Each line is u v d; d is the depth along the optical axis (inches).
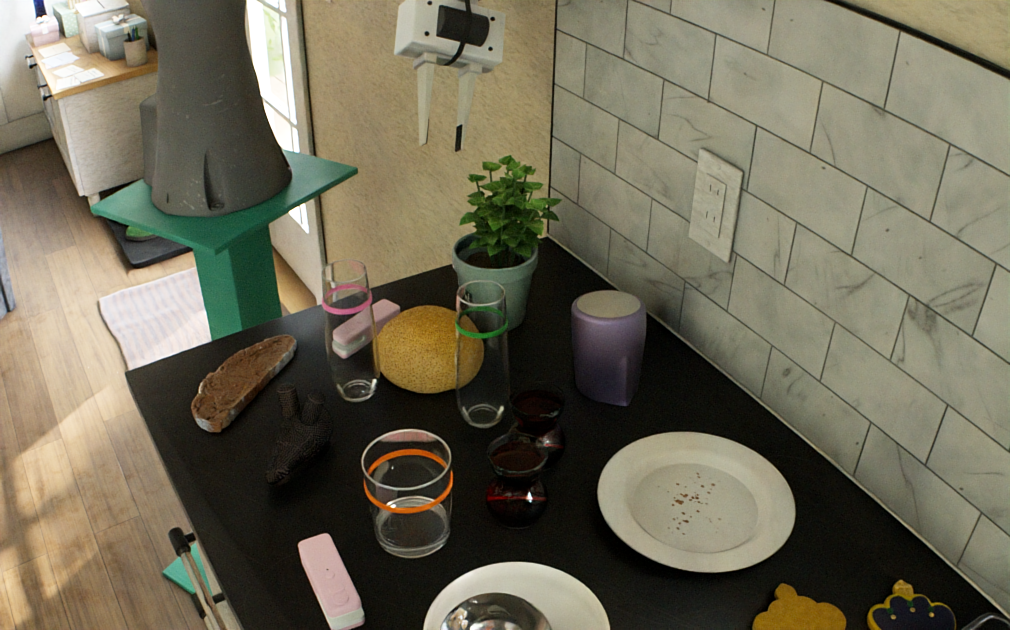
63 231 127.77
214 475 38.44
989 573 34.65
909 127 29.97
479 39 40.75
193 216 55.07
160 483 89.99
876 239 33.45
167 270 118.96
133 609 78.68
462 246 45.42
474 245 43.83
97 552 83.17
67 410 97.77
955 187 29.40
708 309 43.83
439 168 62.80
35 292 115.52
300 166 60.44
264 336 45.63
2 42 138.61
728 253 40.70
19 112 148.72
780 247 38.06
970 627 27.51
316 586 33.12
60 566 81.71
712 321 43.93
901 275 33.12
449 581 34.89
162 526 85.88
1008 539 33.23
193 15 46.33
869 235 33.67
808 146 34.38
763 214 38.12
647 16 38.81
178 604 79.37
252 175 55.28
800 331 39.05
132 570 81.84
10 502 87.32
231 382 42.04
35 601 78.60
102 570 81.65
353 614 33.02
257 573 34.76
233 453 39.45
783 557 36.32
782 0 32.14
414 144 64.72
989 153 27.65
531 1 46.07
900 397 35.54
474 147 57.51
